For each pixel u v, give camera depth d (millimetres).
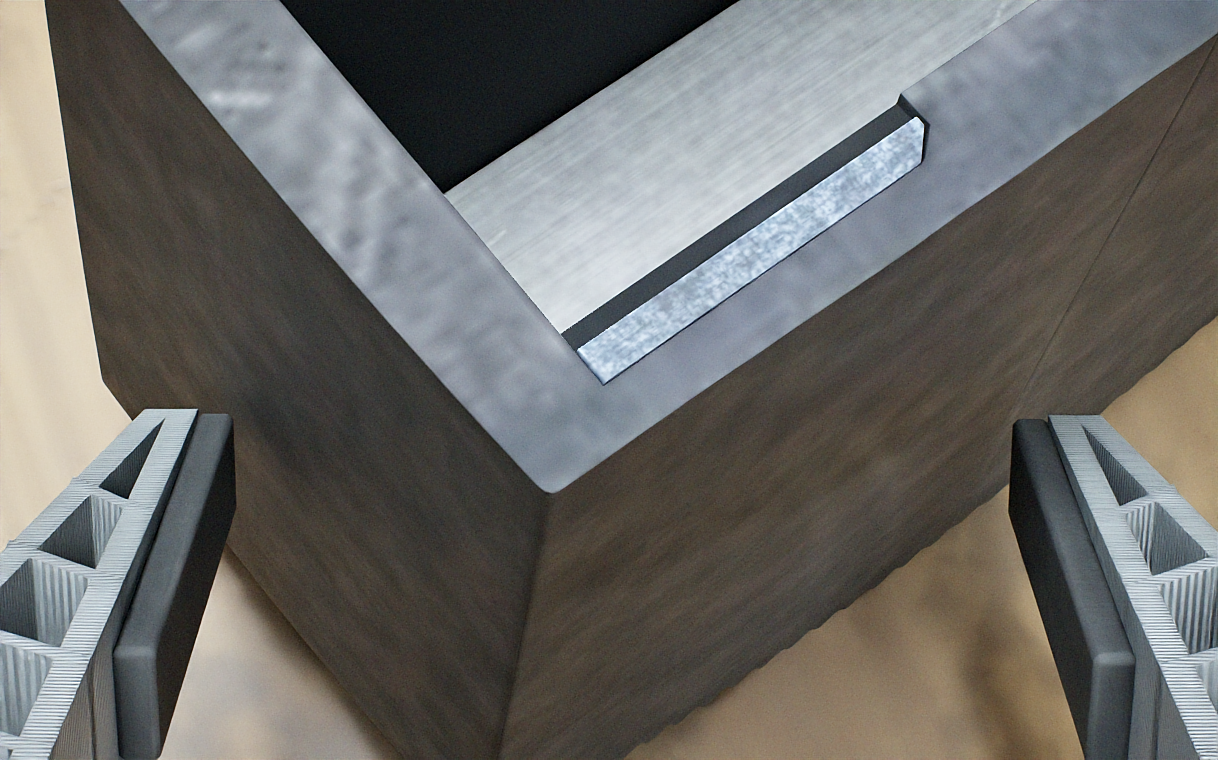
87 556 156
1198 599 146
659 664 179
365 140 138
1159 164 159
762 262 137
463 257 136
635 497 142
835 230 138
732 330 136
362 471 154
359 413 148
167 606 145
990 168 140
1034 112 141
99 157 161
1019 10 196
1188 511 154
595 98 191
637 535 149
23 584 146
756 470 154
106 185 164
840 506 177
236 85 138
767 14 194
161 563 149
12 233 214
